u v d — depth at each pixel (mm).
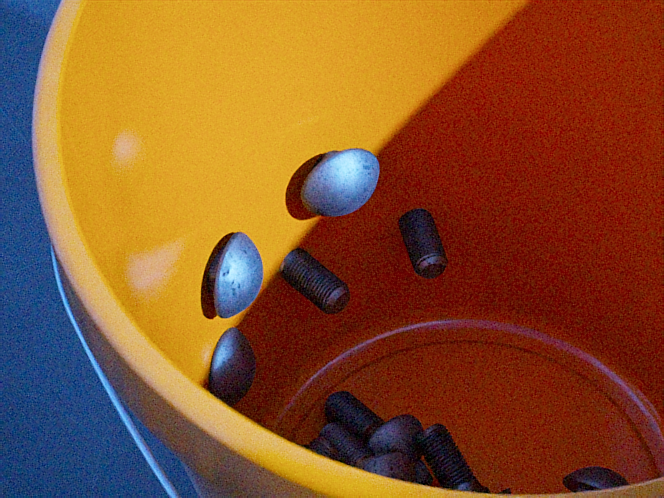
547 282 762
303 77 654
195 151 627
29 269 804
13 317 791
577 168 706
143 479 749
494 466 746
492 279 769
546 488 740
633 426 757
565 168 709
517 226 741
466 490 714
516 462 747
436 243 723
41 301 795
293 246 713
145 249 601
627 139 683
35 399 769
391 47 663
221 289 657
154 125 594
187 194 632
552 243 743
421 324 785
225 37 612
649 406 762
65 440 758
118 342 466
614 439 752
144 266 599
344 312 764
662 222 699
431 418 758
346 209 685
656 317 733
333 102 672
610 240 726
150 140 593
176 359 641
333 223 720
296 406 764
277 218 694
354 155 678
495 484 741
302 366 768
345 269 744
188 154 623
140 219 594
